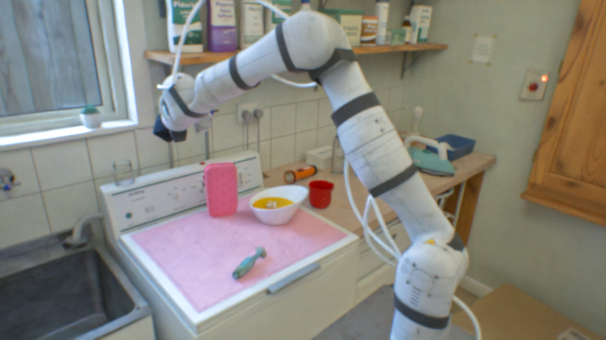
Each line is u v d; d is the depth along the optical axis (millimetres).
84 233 1315
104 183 1323
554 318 1889
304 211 1394
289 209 1236
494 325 1829
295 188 1372
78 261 1233
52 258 1187
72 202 1270
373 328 873
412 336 634
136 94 1292
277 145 1820
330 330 862
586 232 1899
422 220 641
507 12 1924
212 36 1281
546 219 2020
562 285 2039
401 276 617
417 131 2318
